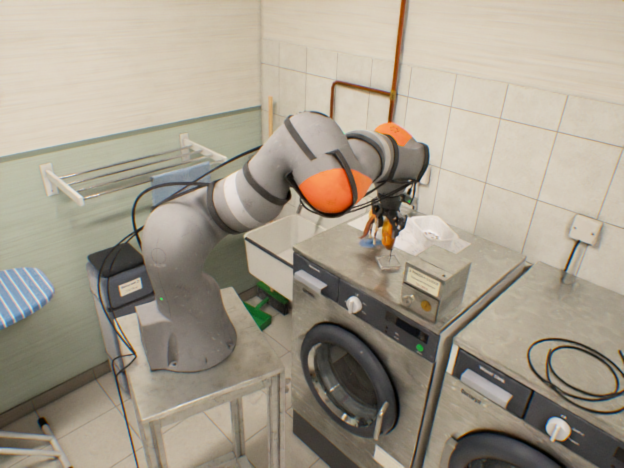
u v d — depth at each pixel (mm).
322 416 1932
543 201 1640
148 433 1128
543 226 1669
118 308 2083
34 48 1721
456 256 1374
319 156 919
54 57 1779
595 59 1396
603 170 1471
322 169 919
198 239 1094
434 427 1464
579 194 1546
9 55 1674
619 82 1371
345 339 1585
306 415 2030
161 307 1193
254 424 2254
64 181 1979
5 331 2033
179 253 1068
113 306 2066
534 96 1548
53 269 2086
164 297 1153
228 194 1014
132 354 1271
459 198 1879
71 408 2293
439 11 1694
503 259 1654
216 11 2186
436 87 1793
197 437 2179
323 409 1819
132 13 1922
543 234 1678
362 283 1496
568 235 1616
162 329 1205
